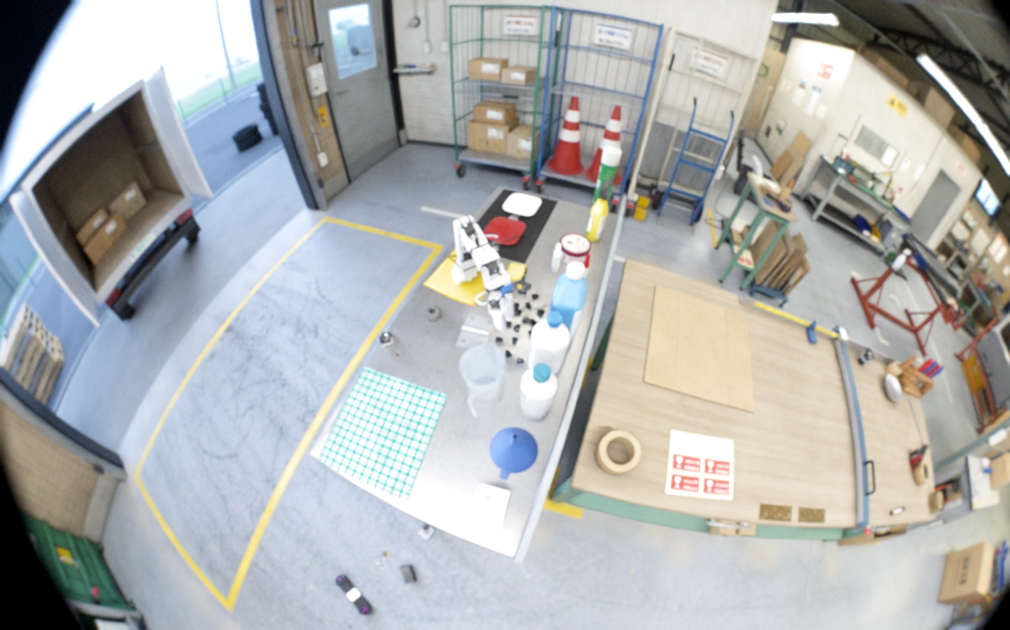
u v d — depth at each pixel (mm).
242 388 1500
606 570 1142
